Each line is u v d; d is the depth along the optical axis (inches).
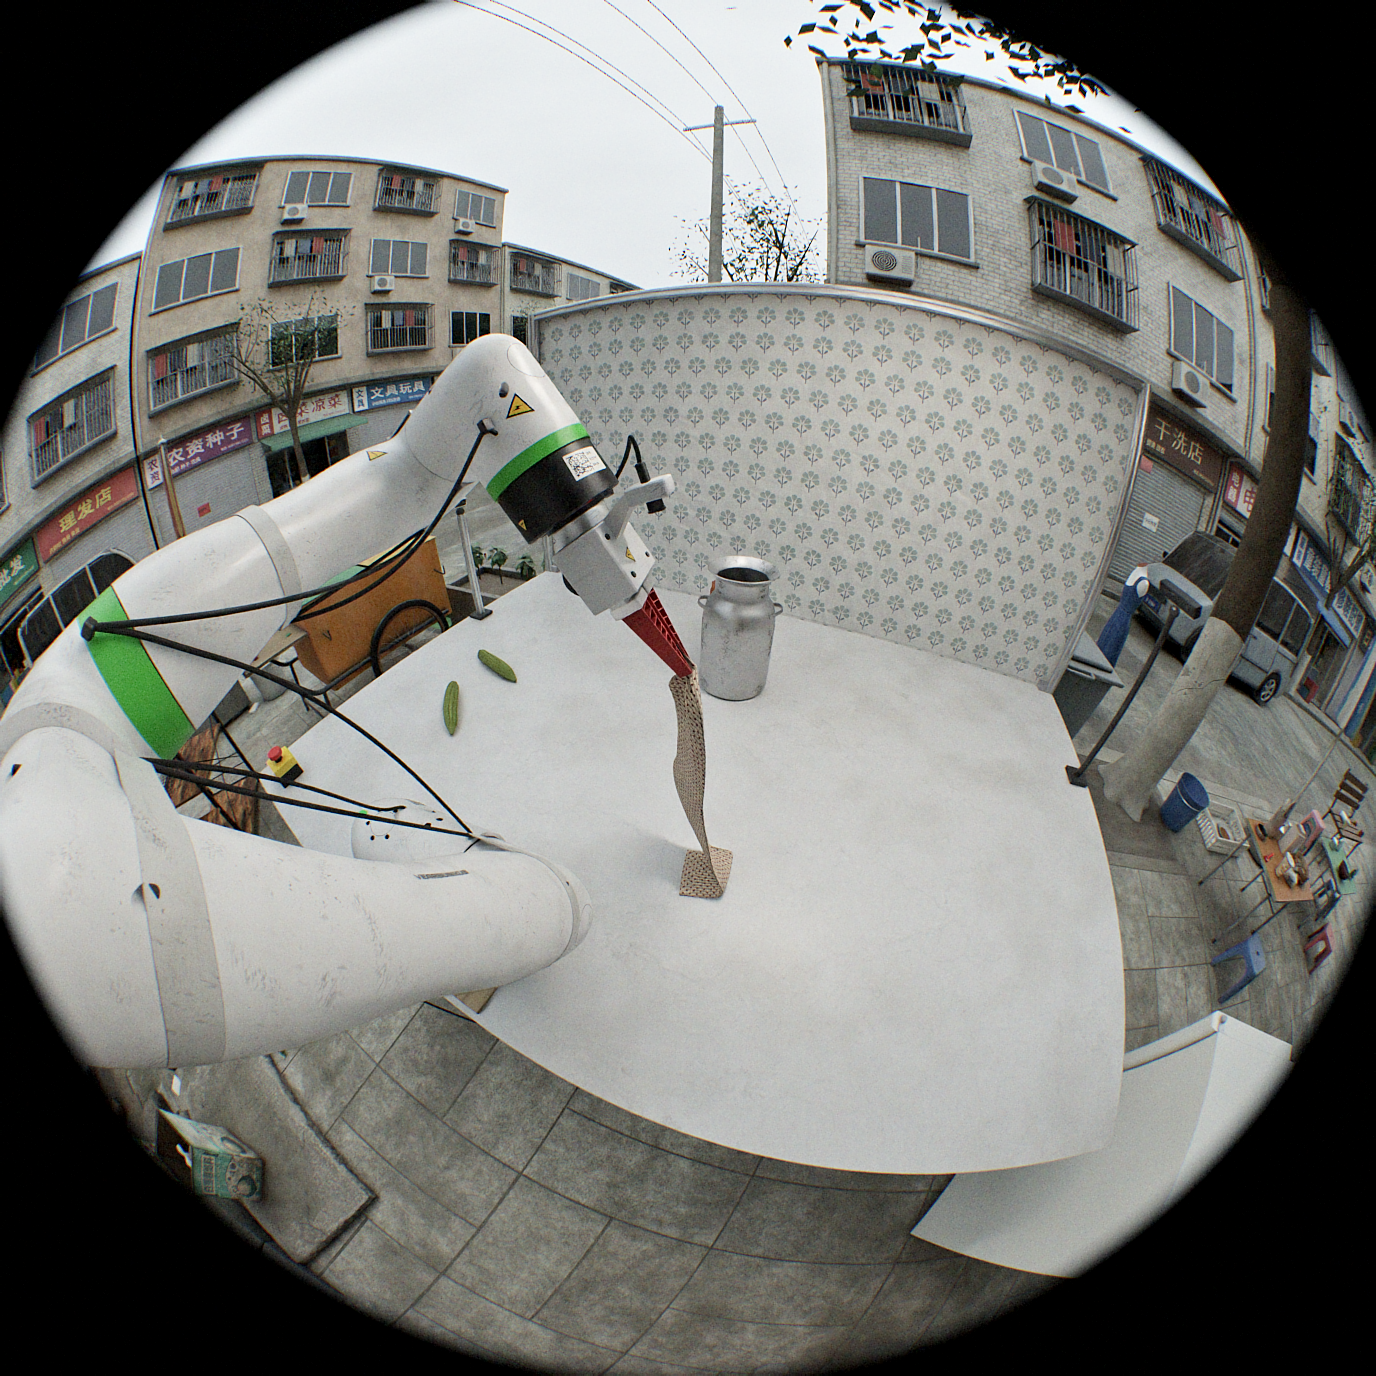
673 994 17.96
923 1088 11.89
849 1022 16.06
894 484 38.05
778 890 23.33
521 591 57.01
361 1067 24.45
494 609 52.47
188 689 4.97
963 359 27.32
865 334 30.19
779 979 18.59
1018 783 29.20
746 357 36.36
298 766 26.79
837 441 38.10
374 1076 24.16
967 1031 14.06
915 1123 10.22
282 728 71.41
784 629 49.46
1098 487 26.72
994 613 40.03
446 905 7.78
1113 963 13.90
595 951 19.80
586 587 13.93
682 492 48.59
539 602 54.06
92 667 2.19
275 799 6.48
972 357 26.74
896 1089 12.24
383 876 6.66
